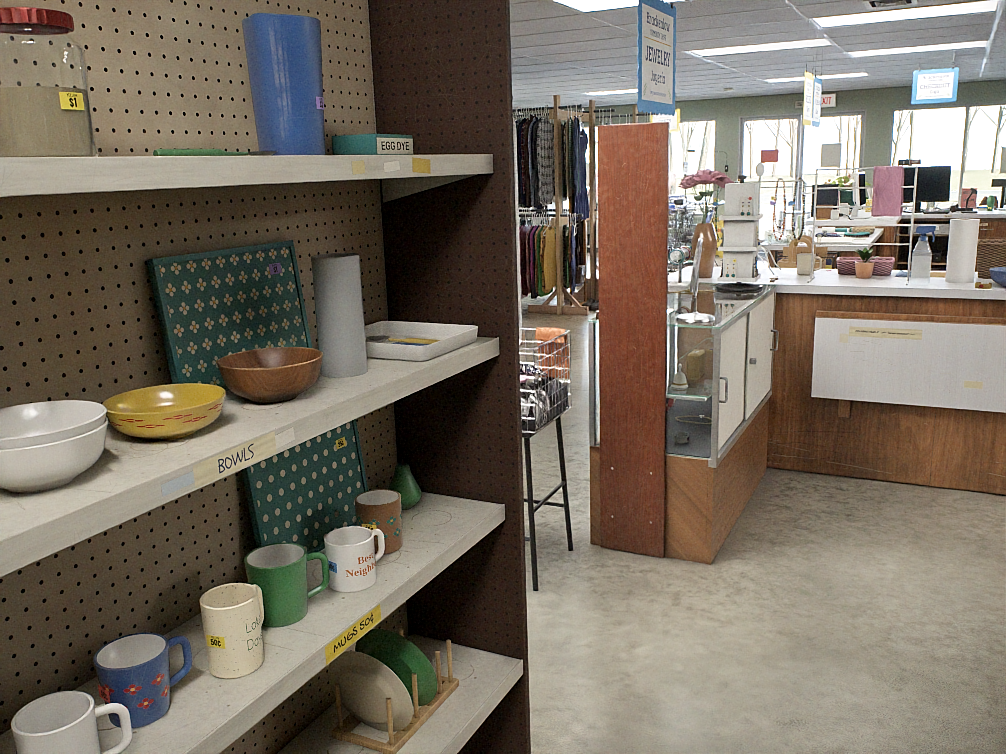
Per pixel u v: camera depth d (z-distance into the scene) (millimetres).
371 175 1272
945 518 3690
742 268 3941
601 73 9498
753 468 4003
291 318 1470
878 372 3970
